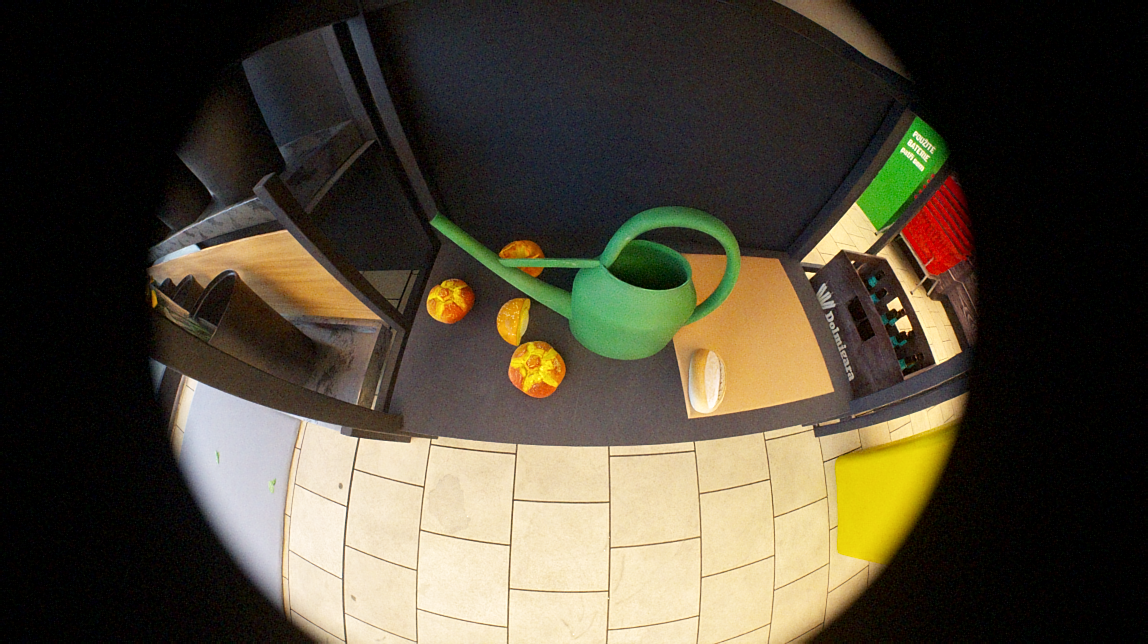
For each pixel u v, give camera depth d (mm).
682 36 276
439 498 482
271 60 214
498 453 544
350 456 510
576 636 322
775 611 290
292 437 502
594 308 370
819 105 306
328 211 315
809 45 222
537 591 383
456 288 498
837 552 333
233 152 212
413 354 482
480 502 485
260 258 310
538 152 477
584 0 246
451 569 398
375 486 480
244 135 218
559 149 471
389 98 323
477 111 401
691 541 431
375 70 277
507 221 640
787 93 310
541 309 539
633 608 356
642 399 442
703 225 258
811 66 251
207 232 263
